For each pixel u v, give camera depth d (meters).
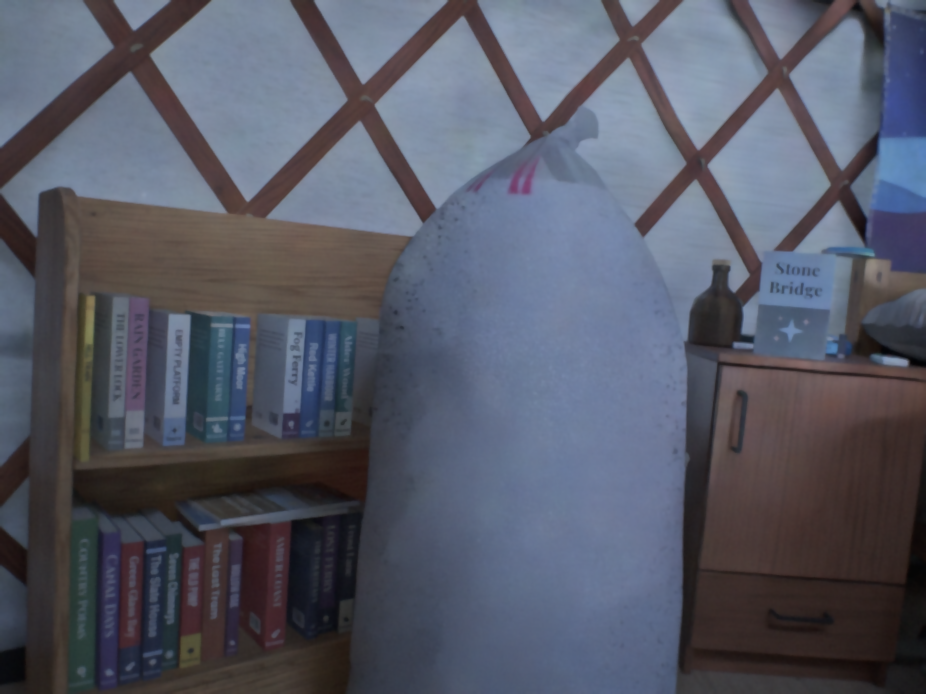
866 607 1.415
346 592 1.209
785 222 1.925
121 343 0.963
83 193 1.214
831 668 1.466
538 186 0.826
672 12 1.725
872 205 1.859
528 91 1.667
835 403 1.388
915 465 1.392
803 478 1.400
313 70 1.427
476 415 0.763
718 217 1.874
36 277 1.039
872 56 1.927
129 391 0.980
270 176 1.403
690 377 1.583
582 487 0.759
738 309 1.583
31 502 1.051
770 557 1.413
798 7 1.874
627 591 0.784
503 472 0.762
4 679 1.221
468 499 0.778
